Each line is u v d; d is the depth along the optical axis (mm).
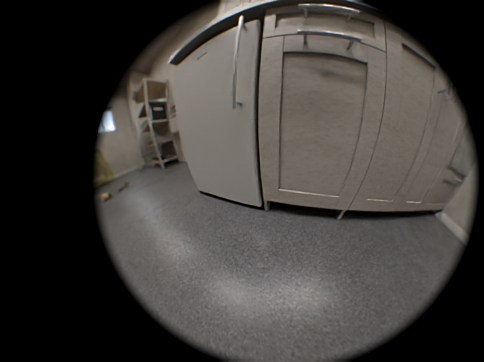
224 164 357
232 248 279
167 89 545
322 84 179
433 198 217
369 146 227
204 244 260
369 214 441
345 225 394
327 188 337
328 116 223
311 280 200
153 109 506
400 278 111
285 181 354
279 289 177
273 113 238
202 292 115
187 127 292
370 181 280
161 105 603
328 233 364
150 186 484
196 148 342
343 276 195
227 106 238
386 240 272
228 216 416
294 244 323
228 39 102
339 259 254
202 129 290
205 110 249
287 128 262
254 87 209
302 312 115
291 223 417
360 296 122
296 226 402
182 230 276
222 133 290
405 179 239
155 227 218
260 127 264
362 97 169
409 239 226
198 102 231
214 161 359
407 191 254
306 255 282
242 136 287
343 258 254
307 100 211
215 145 319
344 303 118
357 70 130
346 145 251
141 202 290
